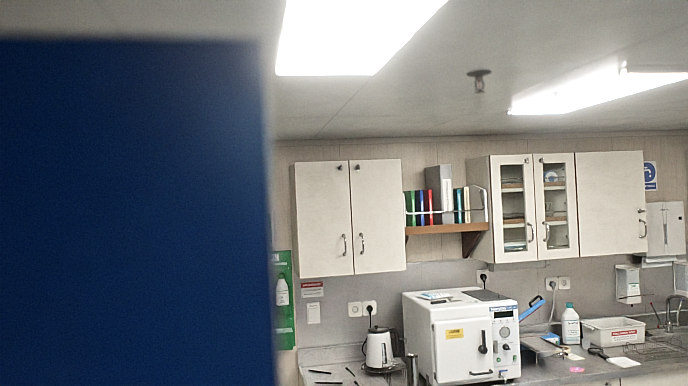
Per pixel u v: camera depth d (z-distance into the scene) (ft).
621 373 8.247
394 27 3.196
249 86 1.406
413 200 8.954
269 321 1.408
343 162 8.445
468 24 3.369
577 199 9.233
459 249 9.919
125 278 1.340
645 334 10.157
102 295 1.329
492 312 7.965
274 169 9.280
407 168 9.746
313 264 8.331
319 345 9.380
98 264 1.328
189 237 1.371
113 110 1.340
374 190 8.537
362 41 3.453
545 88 5.666
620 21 3.459
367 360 8.874
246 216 1.400
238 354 1.391
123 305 1.338
